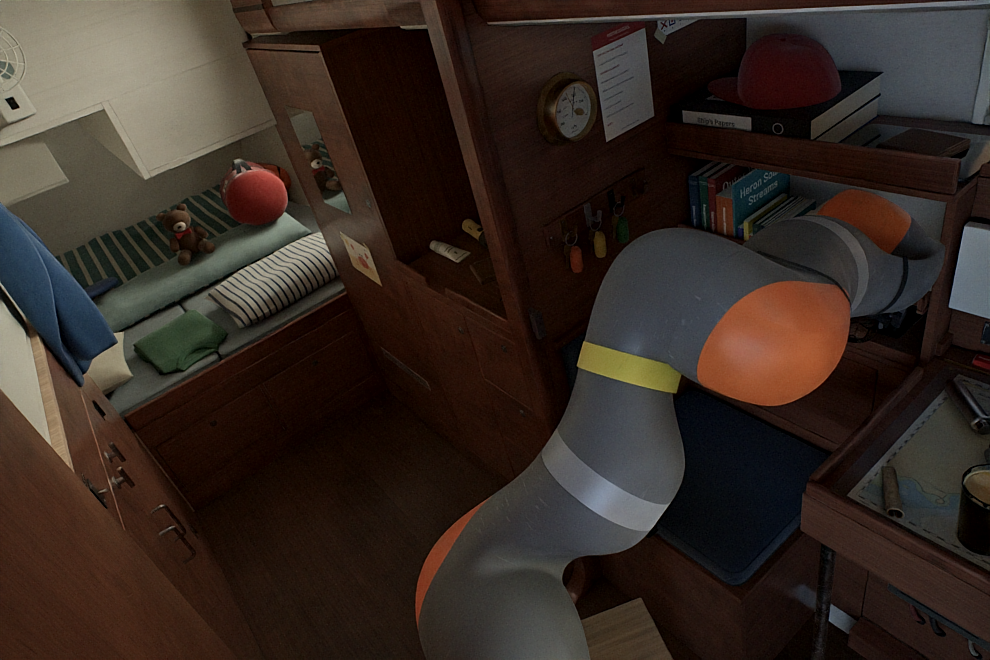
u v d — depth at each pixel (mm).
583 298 1459
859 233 734
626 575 1778
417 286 1892
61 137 3598
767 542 1375
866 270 715
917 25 1208
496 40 1105
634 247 643
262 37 2043
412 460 2522
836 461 1063
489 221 1238
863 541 1004
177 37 1950
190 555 1868
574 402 653
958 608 919
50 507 704
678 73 1394
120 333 2661
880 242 813
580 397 645
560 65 1202
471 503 2276
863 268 709
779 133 1228
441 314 1898
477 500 2281
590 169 1337
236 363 2474
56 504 730
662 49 1342
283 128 2170
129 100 1934
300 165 2232
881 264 739
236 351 2485
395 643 1911
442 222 2003
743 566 1344
